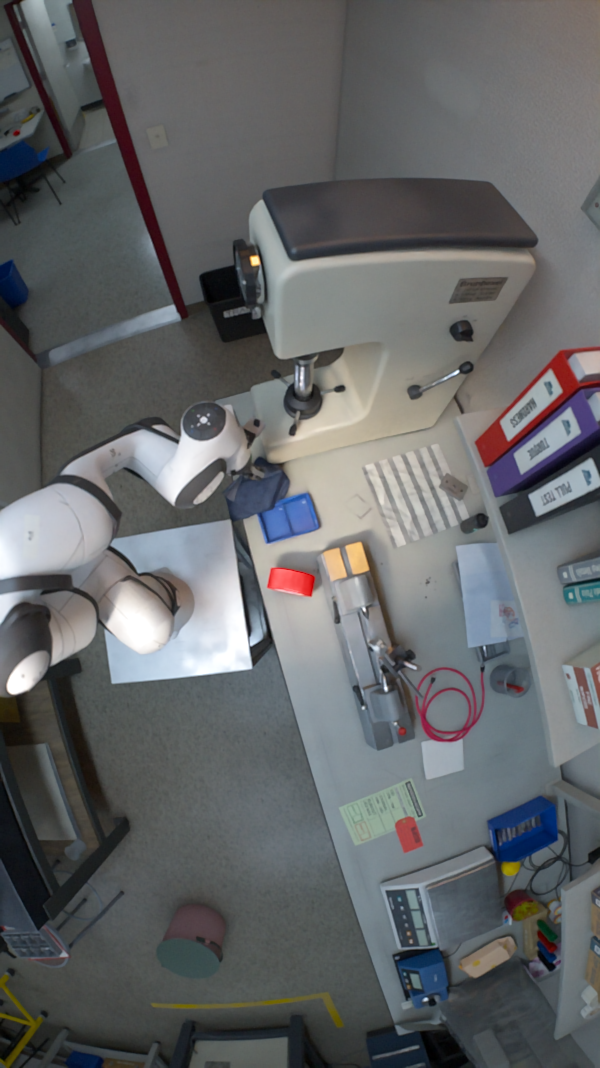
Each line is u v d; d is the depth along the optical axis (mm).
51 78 1836
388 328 654
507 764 1016
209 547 1097
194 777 1800
